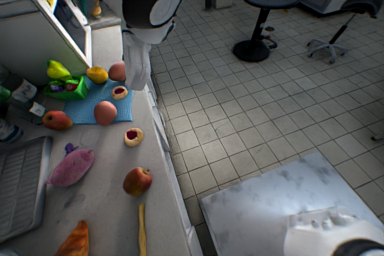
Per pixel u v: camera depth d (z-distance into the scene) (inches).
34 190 13.40
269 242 12.36
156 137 15.78
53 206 12.78
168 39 88.81
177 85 68.41
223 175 46.78
